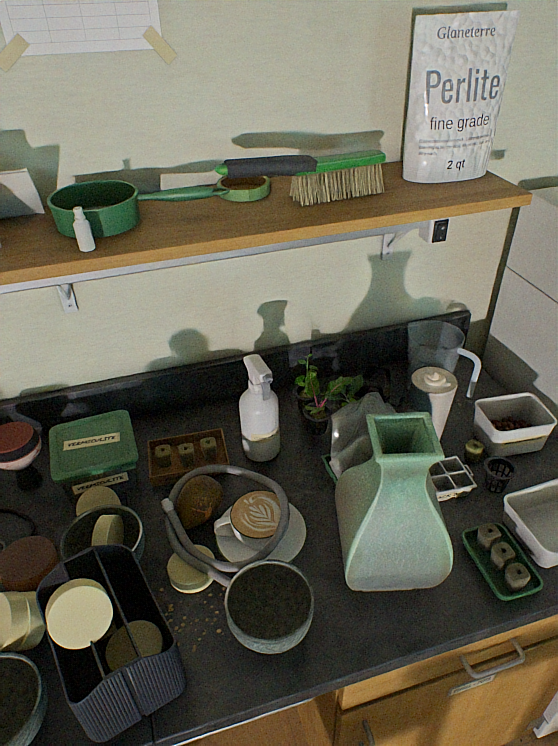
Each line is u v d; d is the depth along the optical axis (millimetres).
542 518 965
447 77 867
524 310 1178
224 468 992
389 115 998
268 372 950
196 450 1115
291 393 1254
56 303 1021
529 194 900
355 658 787
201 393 1214
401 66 954
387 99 980
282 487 1038
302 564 908
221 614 844
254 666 782
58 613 642
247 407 1014
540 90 1055
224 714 734
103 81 838
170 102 881
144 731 721
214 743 1505
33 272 738
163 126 899
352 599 858
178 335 1138
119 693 652
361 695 921
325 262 1139
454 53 854
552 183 1189
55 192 838
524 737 1498
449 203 877
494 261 1269
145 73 848
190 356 1177
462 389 1251
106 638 786
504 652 1000
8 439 984
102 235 804
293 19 864
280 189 945
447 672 975
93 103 851
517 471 1055
